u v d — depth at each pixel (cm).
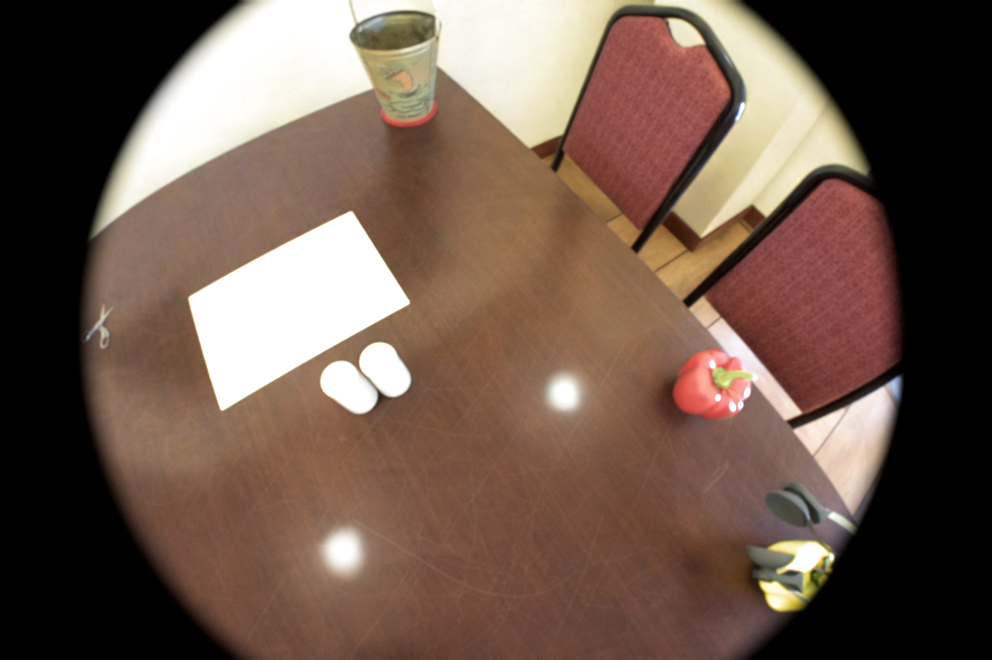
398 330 51.0
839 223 52.5
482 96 125.8
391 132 68.4
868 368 55.5
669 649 35.4
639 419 46.4
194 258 55.7
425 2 88.6
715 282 78.9
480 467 43.7
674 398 45.7
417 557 39.4
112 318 50.8
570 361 49.5
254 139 68.0
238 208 60.2
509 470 43.6
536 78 132.2
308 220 59.0
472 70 114.9
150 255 56.0
